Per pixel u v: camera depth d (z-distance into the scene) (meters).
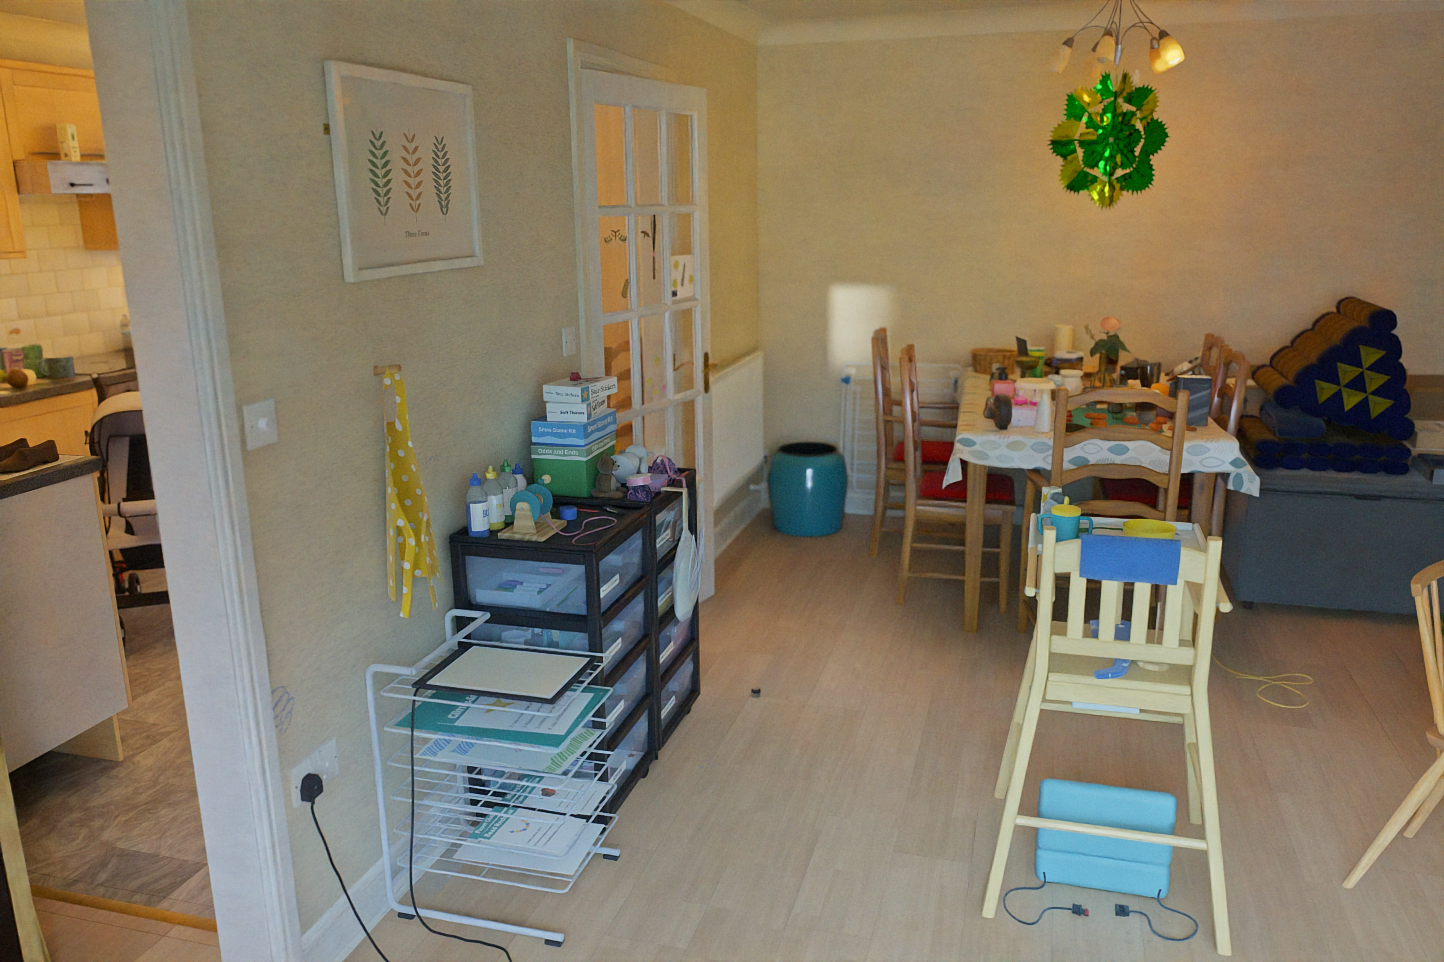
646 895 2.665
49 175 4.522
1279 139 4.884
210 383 1.978
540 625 2.767
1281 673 3.828
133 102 1.862
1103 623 2.449
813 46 5.332
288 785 2.278
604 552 2.735
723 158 4.972
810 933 2.519
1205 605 2.365
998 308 5.387
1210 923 2.534
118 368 4.849
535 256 3.226
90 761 3.343
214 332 1.978
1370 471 4.189
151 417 2.010
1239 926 2.522
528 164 3.150
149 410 2.007
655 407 4.063
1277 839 2.856
